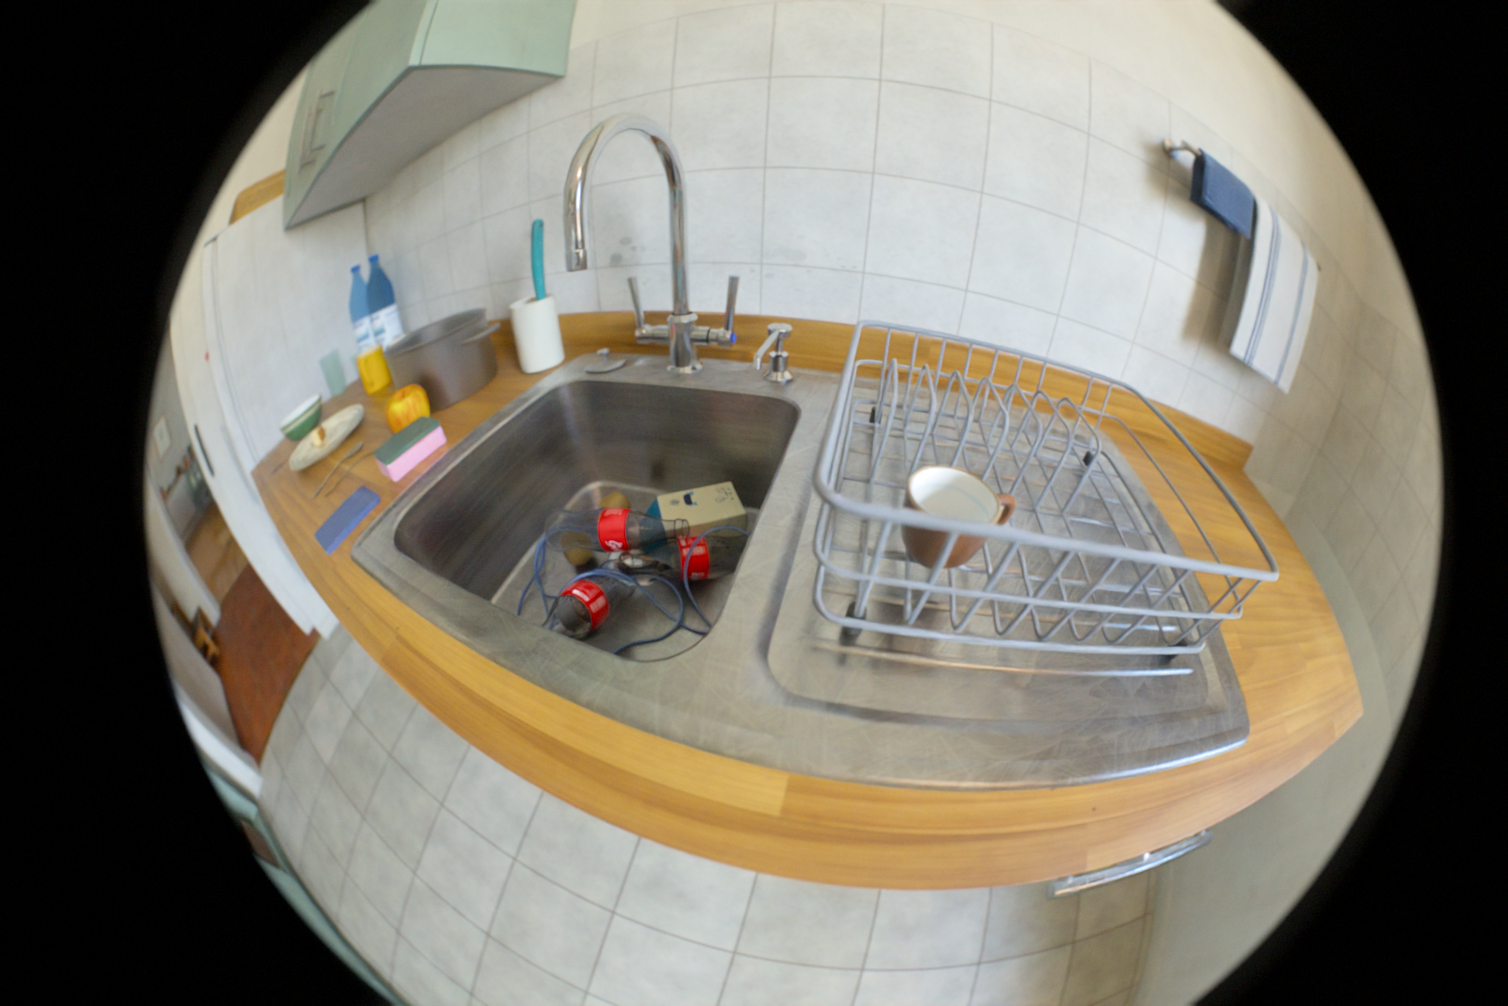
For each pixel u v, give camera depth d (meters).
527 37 0.214
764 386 0.511
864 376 0.555
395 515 0.285
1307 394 0.329
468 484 0.384
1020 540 0.157
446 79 0.175
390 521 0.278
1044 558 0.304
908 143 0.390
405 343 0.459
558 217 0.523
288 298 0.329
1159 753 0.151
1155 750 0.155
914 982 0.406
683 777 0.168
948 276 0.498
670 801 0.157
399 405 0.361
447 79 0.176
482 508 0.410
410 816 0.525
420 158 0.408
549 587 0.461
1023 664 0.226
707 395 0.512
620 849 0.679
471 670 0.192
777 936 0.540
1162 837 0.106
